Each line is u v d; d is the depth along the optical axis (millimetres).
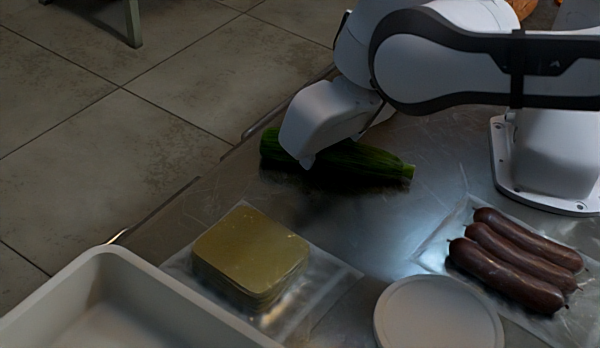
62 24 2418
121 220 1716
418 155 898
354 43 706
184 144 1958
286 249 718
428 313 611
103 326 663
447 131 942
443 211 820
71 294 643
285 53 2366
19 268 1580
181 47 2353
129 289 672
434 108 589
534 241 752
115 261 660
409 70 572
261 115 2086
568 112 821
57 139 1938
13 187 1780
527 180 842
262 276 689
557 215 828
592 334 697
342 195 830
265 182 839
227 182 835
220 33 2440
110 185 1809
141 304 673
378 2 667
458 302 622
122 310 678
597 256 780
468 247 739
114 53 2297
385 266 748
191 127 2019
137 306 678
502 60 533
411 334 592
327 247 764
